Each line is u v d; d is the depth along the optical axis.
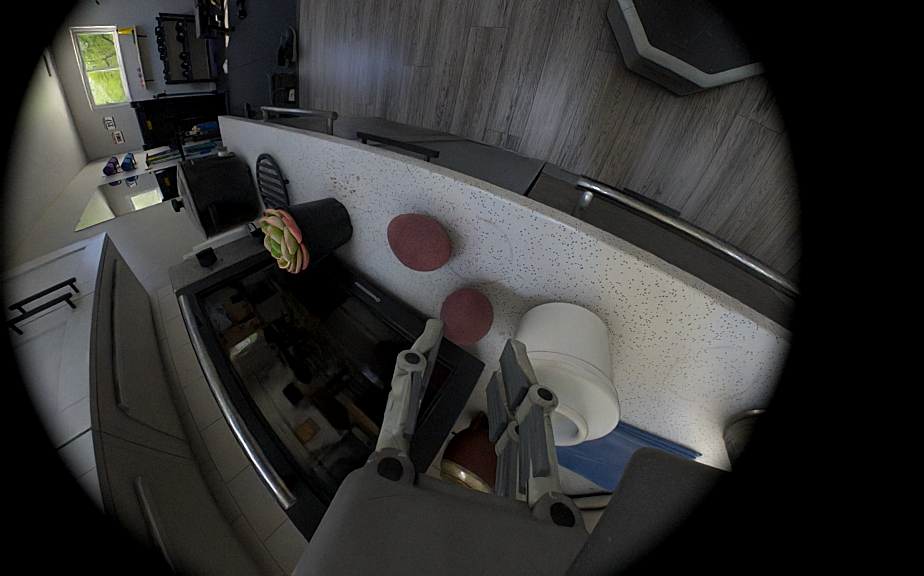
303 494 0.125
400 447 0.064
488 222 0.207
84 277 0.326
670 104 0.476
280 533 0.264
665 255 0.222
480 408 0.334
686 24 0.262
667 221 0.184
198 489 0.260
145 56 2.015
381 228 0.308
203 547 0.161
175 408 0.398
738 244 0.442
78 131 1.713
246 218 0.601
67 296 0.247
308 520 0.110
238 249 0.367
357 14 1.054
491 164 0.513
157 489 0.179
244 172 0.557
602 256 0.151
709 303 0.101
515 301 0.220
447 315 0.217
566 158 0.786
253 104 2.293
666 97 0.476
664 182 0.576
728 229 0.458
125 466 0.158
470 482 0.233
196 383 0.471
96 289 0.321
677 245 0.270
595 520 0.190
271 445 0.151
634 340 0.149
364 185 0.296
